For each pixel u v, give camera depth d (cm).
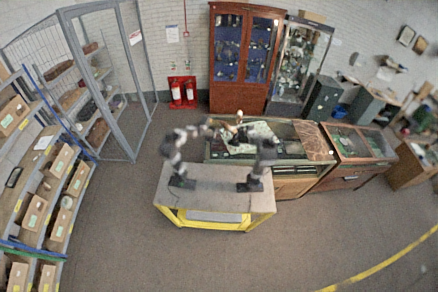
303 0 152.9
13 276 49.2
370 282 98.8
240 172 107.3
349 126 144.3
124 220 165.4
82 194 174.1
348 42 187.9
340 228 153.6
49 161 142.8
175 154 71.1
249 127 97.7
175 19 190.9
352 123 294.1
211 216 144.8
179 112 296.3
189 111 298.1
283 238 154.7
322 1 146.4
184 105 305.3
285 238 154.5
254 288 121.2
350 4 135.4
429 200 146.0
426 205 141.7
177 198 94.7
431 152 140.6
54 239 114.9
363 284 100.2
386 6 110.9
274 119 146.4
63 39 143.9
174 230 162.6
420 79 185.6
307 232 156.4
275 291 117.0
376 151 140.6
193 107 301.2
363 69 220.8
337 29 175.7
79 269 117.0
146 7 170.7
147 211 175.3
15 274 52.2
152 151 235.1
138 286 118.2
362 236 140.7
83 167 183.9
